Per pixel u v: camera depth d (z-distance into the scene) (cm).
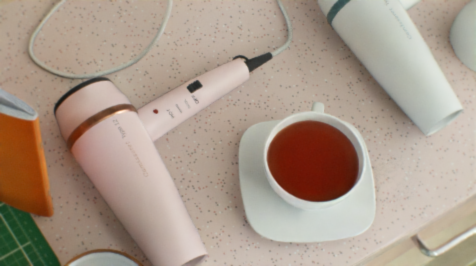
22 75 109.4
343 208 105.0
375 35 108.5
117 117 99.8
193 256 96.7
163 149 107.1
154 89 110.2
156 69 111.4
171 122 104.3
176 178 105.8
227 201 105.1
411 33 108.7
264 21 115.5
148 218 97.1
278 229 102.9
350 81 113.1
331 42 115.1
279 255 103.0
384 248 105.2
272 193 105.2
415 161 109.4
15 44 111.0
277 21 115.7
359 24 109.1
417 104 107.2
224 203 105.0
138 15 114.2
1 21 112.2
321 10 113.2
